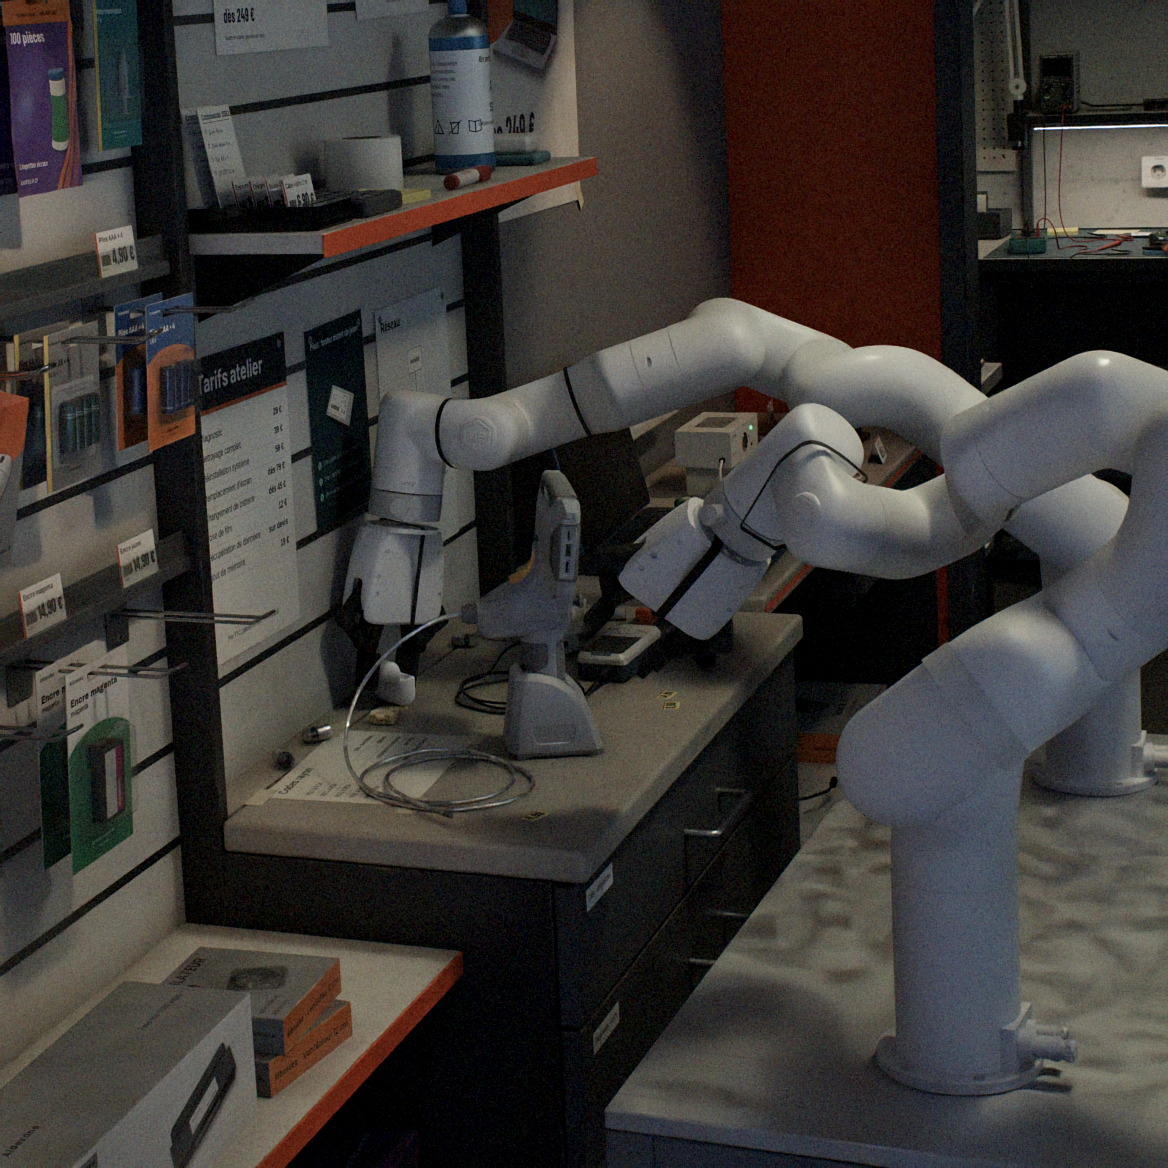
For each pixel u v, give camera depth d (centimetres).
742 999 208.8
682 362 252.8
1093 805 250.9
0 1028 201.7
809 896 230.8
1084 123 625.3
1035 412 187.3
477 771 238.8
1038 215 658.4
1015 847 190.5
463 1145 224.3
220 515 237.4
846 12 406.8
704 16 404.8
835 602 357.3
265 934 227.3
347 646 265.6
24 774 205.0
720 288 414.6
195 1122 180.5
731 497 211.4
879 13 404.8
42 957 207.7
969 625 413.9
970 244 409.7
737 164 417.5
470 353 297.8
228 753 239.6
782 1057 197.5
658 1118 188.6
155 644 225.8
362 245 225.3
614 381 254.0
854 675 416.4
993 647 176.3
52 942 209.2
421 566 261.0
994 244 631.8
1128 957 213.2
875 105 407.4
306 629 255.9
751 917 226.5
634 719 252.4
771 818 280.7
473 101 270.8
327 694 260.9
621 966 229.2
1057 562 245.6
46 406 193.8
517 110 322.0
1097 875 232.2
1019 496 191.7
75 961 212.8
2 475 183.6
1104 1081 190.5
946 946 189.4
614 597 220.5
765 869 278.3
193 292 232.4
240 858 228.3
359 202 228.8
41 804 199.2
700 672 267.8
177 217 220.5
